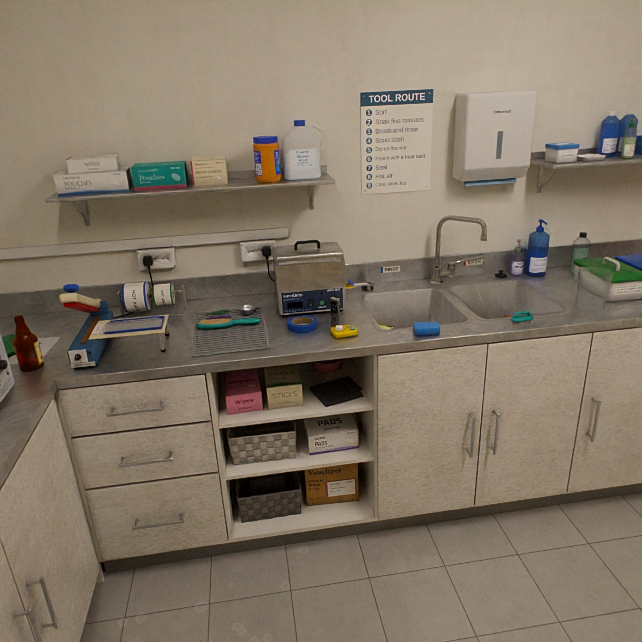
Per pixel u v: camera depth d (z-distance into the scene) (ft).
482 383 6.713
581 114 7.772
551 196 8.173
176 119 6.993
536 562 7.063
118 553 6.854
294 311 7.109
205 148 7.177
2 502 4.461
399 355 6.384
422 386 6.596
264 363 6.156
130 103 6.845
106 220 7.331
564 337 6.639
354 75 7.118
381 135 7.446
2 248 7.252
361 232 7.934
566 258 8.554
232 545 7.350
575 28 7.319
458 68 7.282
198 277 7.774
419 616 6.421
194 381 6.115
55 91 6.673
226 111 7.047
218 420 6.573
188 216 7.474
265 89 7.019
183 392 6.146
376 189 7.717
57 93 6.684
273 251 7.191
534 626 6.253
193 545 6.988
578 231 8.460
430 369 6.522
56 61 6.557
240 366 6.124
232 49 6.790
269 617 6.487
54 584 5.342
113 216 7.326
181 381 6.091
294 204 7.632
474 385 6.706
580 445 7.335
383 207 7.843
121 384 5.994
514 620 6.330
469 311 7.080
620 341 6.788
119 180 6.684
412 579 6.895
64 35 6.470
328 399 6.903
